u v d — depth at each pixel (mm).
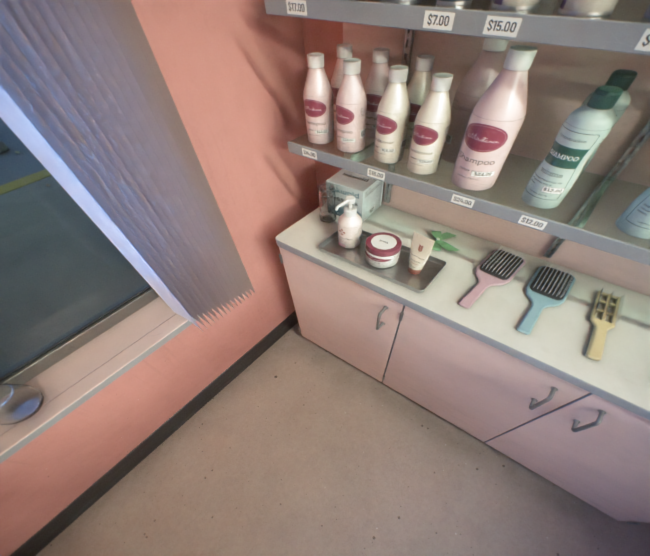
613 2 363
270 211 1060
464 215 893
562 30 373
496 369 790
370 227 961
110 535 1102
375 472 1203
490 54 525
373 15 471
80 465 1024
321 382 1442
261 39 725
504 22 396
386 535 1080
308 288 1074
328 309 1105
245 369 1494
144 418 1143
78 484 1065
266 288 1290
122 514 1140
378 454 1243
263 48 740
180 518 1127
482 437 1146
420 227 955
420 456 1234
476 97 563
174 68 625
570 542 1055
